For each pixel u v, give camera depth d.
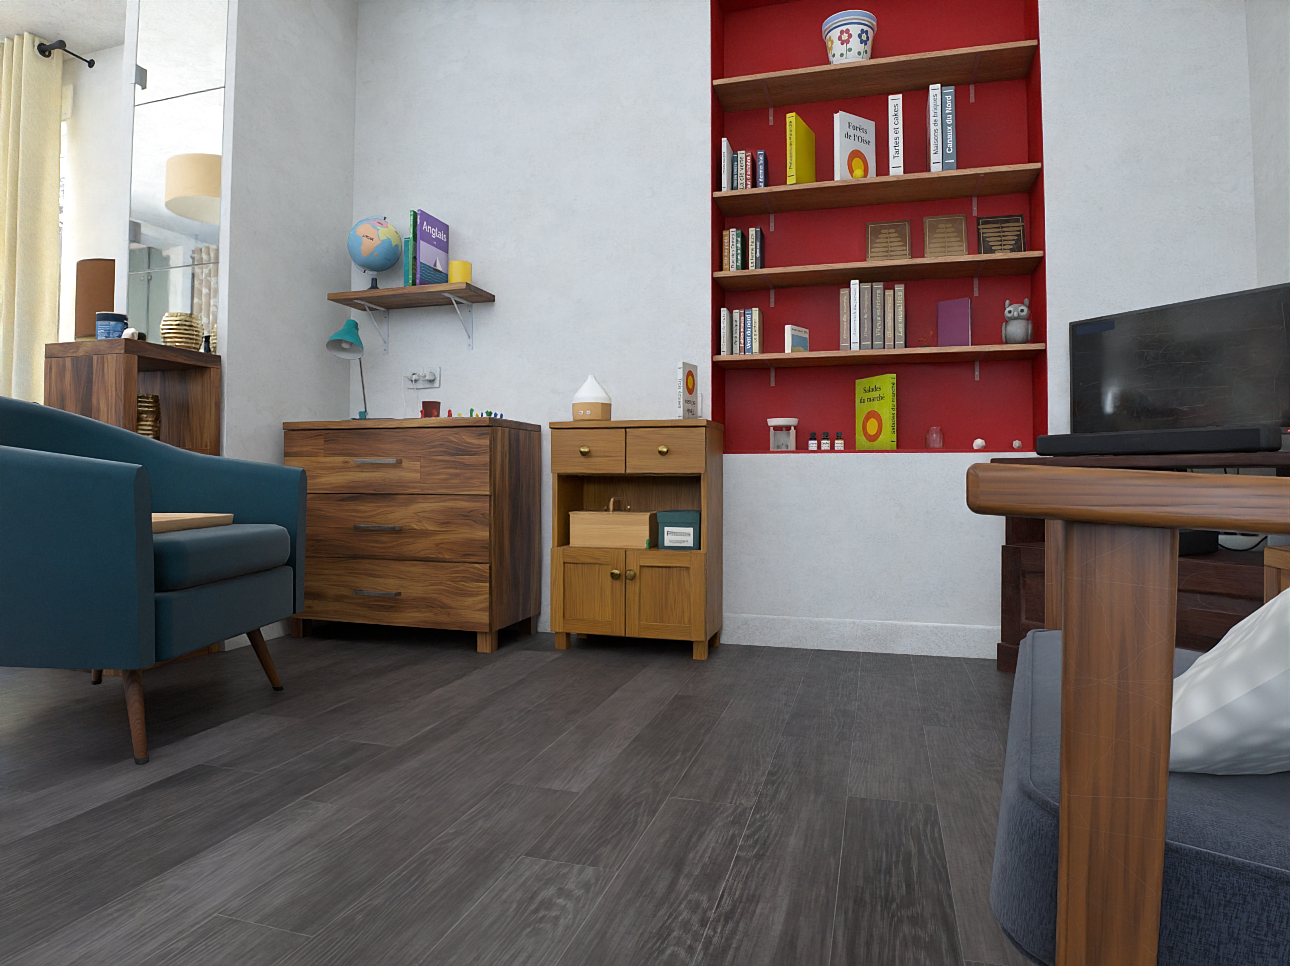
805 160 2.705
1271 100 2.107
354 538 2.608
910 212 2.735
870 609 2.530
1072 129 2.375
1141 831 0.327
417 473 2.542
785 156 2.863
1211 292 2.261
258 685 2.079
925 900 1.026
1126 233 2.329
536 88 2.896
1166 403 2.058
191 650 1.586
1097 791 0.335
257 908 0.996
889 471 2.519
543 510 2.862
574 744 1.646
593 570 2.498
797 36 2.856
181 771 1.460
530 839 1.208
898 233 2.722
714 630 2.515
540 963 0.893
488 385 2.933
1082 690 0.338
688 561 2.402
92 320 3.018
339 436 2.631
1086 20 2.365
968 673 2.235
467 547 2.486
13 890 1.013
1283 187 2.060
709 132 2.703
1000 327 2.646
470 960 0.896
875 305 2.577
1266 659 0.389
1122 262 2.331
